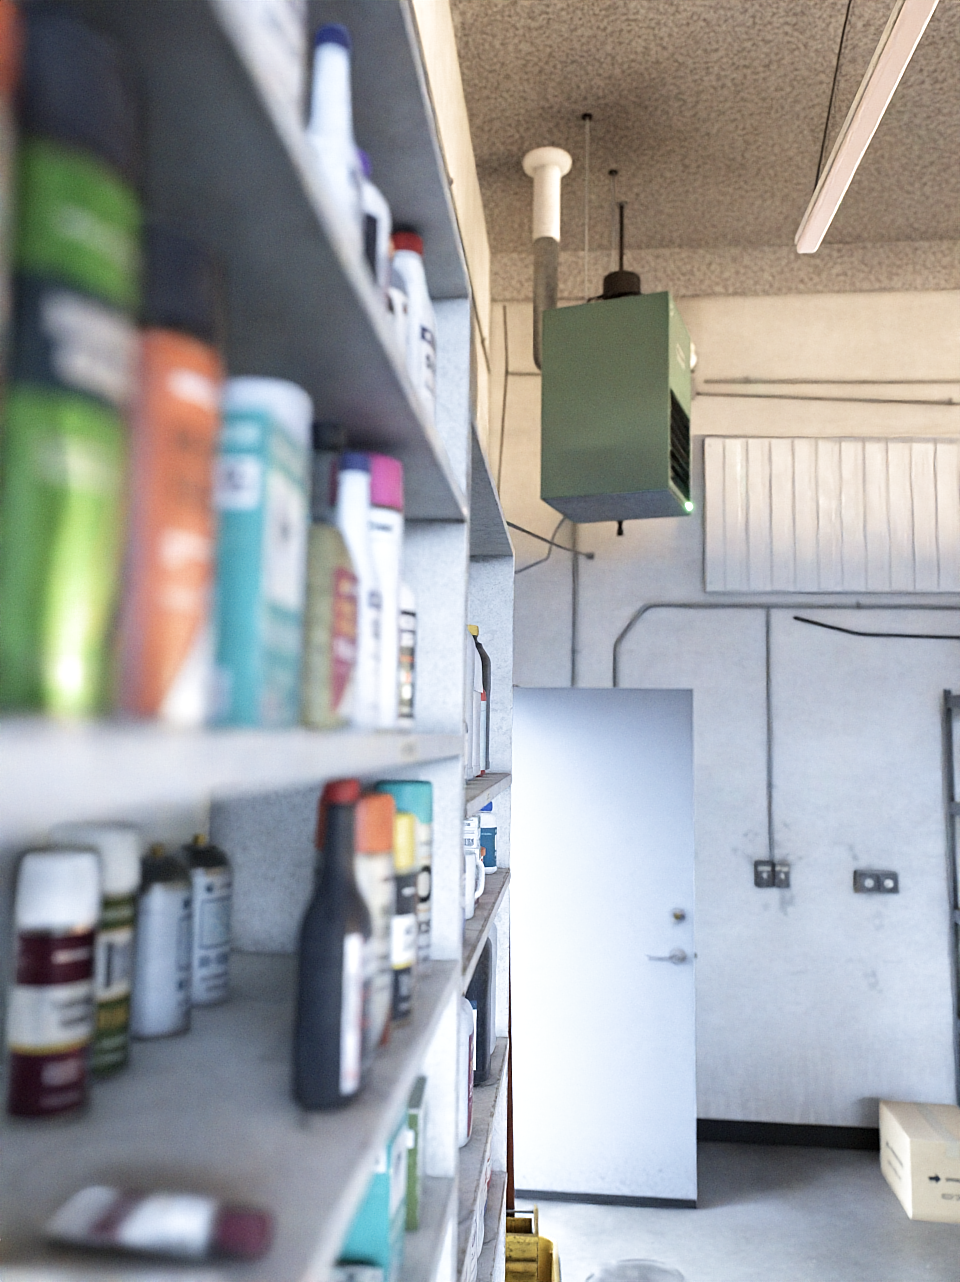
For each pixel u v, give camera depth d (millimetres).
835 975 4563
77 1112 636
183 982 817
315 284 552
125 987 720
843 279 4843
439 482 980
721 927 4629
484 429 4791
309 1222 506
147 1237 470
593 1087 3958
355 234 659
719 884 4648
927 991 4521
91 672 298
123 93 318
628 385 3697
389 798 792
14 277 289
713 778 4698
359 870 768
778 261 4881
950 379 4767
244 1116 642
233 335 625
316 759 465
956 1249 3631
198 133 415
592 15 3361
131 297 322
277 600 473
